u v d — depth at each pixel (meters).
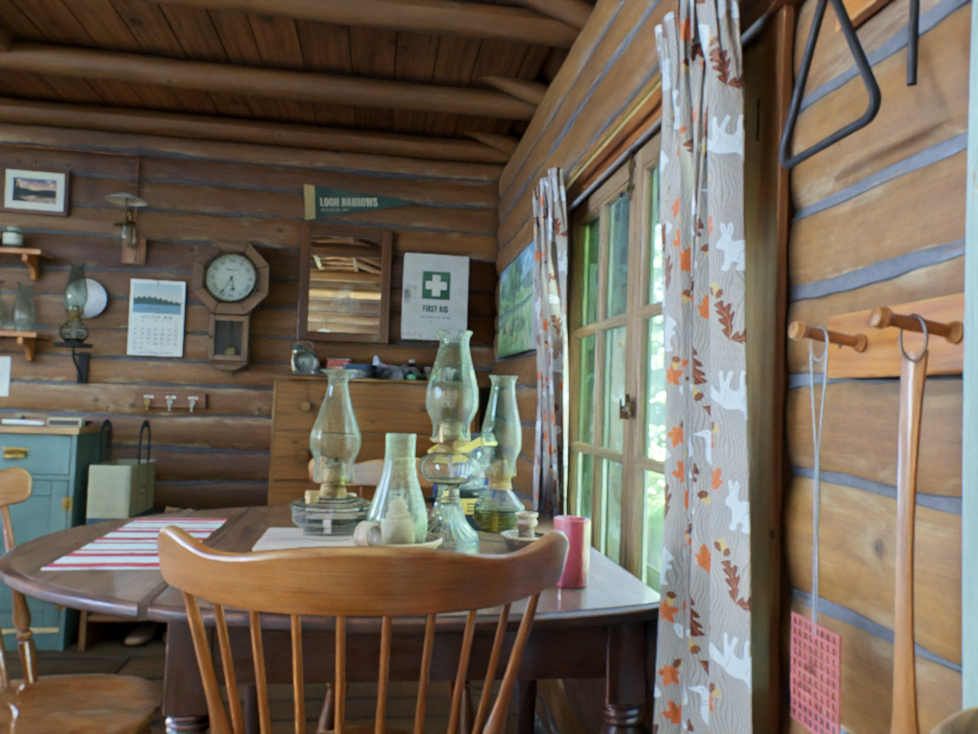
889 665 0.865
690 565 1.132
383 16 2.445
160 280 3.649
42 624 3.187
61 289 3.593
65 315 3.587
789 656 1.055
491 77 3.091
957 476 0.775
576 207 2.273
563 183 2.102
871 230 0.917
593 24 2.209
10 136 3.583
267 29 2.769
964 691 0.459
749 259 1.192
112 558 1.438
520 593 1.064
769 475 1.090
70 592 1.211
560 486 2.122
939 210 0.808
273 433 3.259
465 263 3.714
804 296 1.066
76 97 3.504
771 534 1.080
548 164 2.755
